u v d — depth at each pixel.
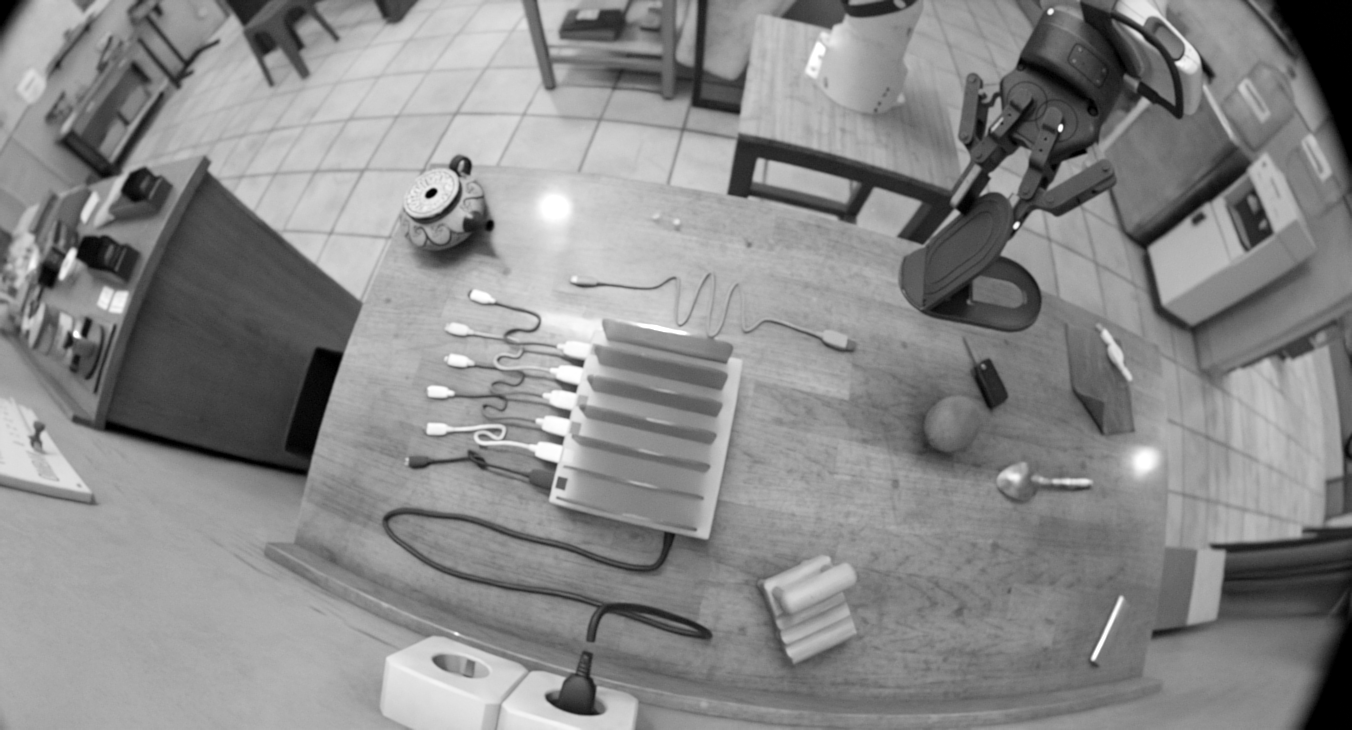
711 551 0.439
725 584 0.430
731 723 0.341
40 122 0.936
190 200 0.578
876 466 0.452
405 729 0.213
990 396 0.451
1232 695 0.166
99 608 0.132
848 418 0.466
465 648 0.293
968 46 1.683
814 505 0.446
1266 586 0.495
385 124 1.592
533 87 1.588
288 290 0.932
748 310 0.500
